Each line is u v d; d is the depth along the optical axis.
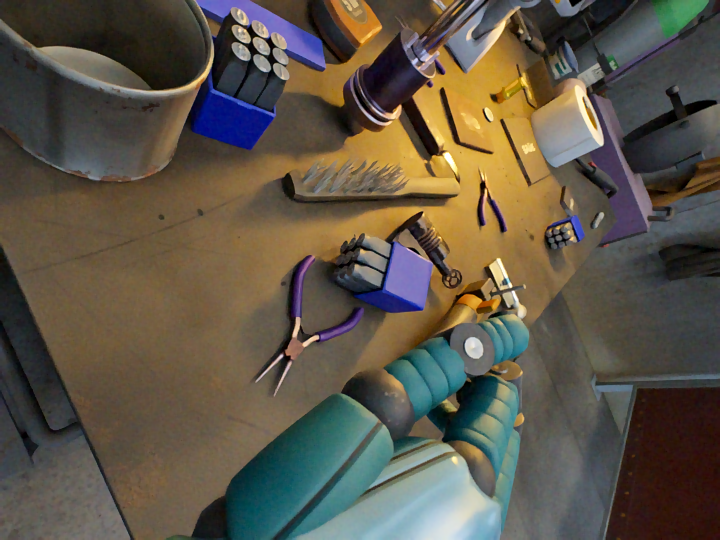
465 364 0.087
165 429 0.206
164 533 0.193
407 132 0.467
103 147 0.189
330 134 0.367
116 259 0.212
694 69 2.118
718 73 2.059
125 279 0.213
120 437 0.192
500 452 0.079
